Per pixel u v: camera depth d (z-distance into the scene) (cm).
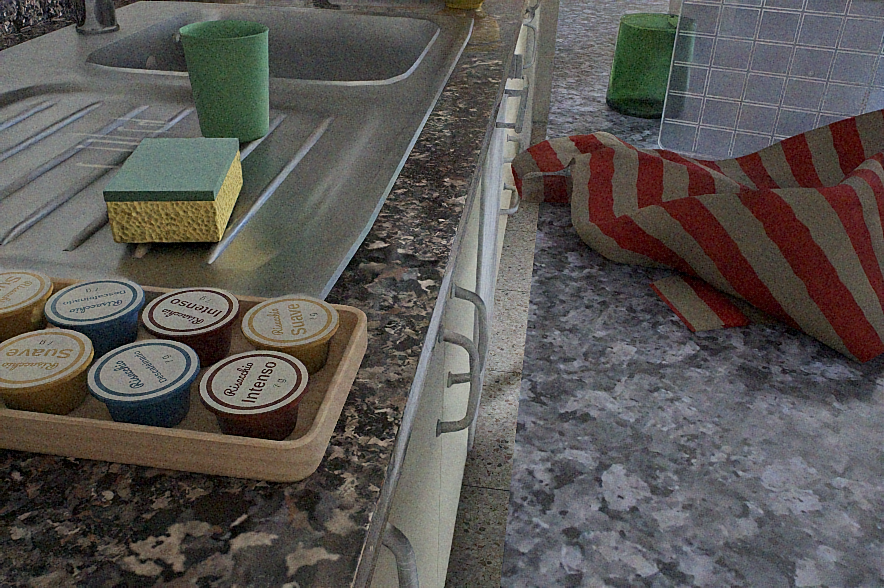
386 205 53.6
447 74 82.2
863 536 32.4
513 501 33.6
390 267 45.9
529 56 272.4
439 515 102.7
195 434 29.5
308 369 35.1
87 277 43.4
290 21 109.2
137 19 102.7
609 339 44.8
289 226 51.8
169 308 35.9
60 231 50.5
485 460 162.9
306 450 29.5
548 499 33.8
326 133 68.3
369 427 33.4
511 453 164.9
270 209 54.2
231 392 30.6
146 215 47.4
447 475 109.2
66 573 26.5
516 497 33.8
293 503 29.5
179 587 26.1
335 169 60.8
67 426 30.1
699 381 41.5
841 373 42.4
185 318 35.2
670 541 31.9
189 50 60.6
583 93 88.3
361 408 34.5
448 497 114.6
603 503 33.7
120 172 49.0
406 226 50.7
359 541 28.0
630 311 47.5
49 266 44.4
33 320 36.9
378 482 30.6
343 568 27.0
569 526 32.5
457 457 125.3
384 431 33.2
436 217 52.0
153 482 30.3
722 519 33.0
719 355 43.6
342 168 60.1
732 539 32.1
